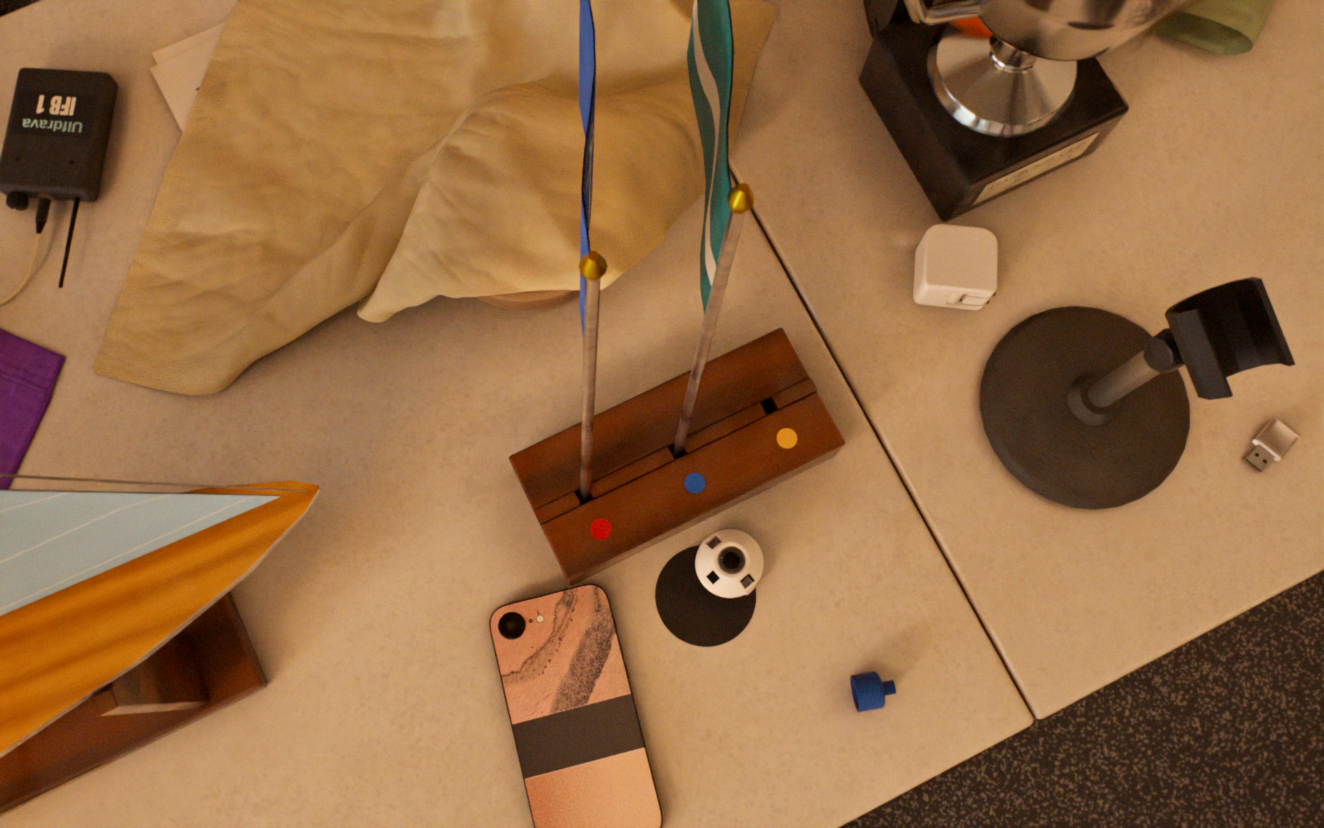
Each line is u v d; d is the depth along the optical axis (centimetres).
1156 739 141.6
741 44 78.0
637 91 70.0
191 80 76.7
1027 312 74.0
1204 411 72.5
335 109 76.2
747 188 42.3
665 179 68.6
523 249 63.1
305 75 76.7
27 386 72.0
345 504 70.7
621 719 67.1
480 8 75.8
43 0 78.6
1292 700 142.8
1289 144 76.9
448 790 66.9
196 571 53.9
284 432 71.7
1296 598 145.7
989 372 72.0
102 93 74.8
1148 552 70.4
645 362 73.0
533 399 72.3
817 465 71.5
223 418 71.9
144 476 71.0
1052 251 74.9
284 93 76.4
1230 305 56.9
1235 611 69.7
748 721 67.9
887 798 67.0
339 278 70.3
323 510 70.6
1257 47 78.5
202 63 77.0
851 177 76.0
